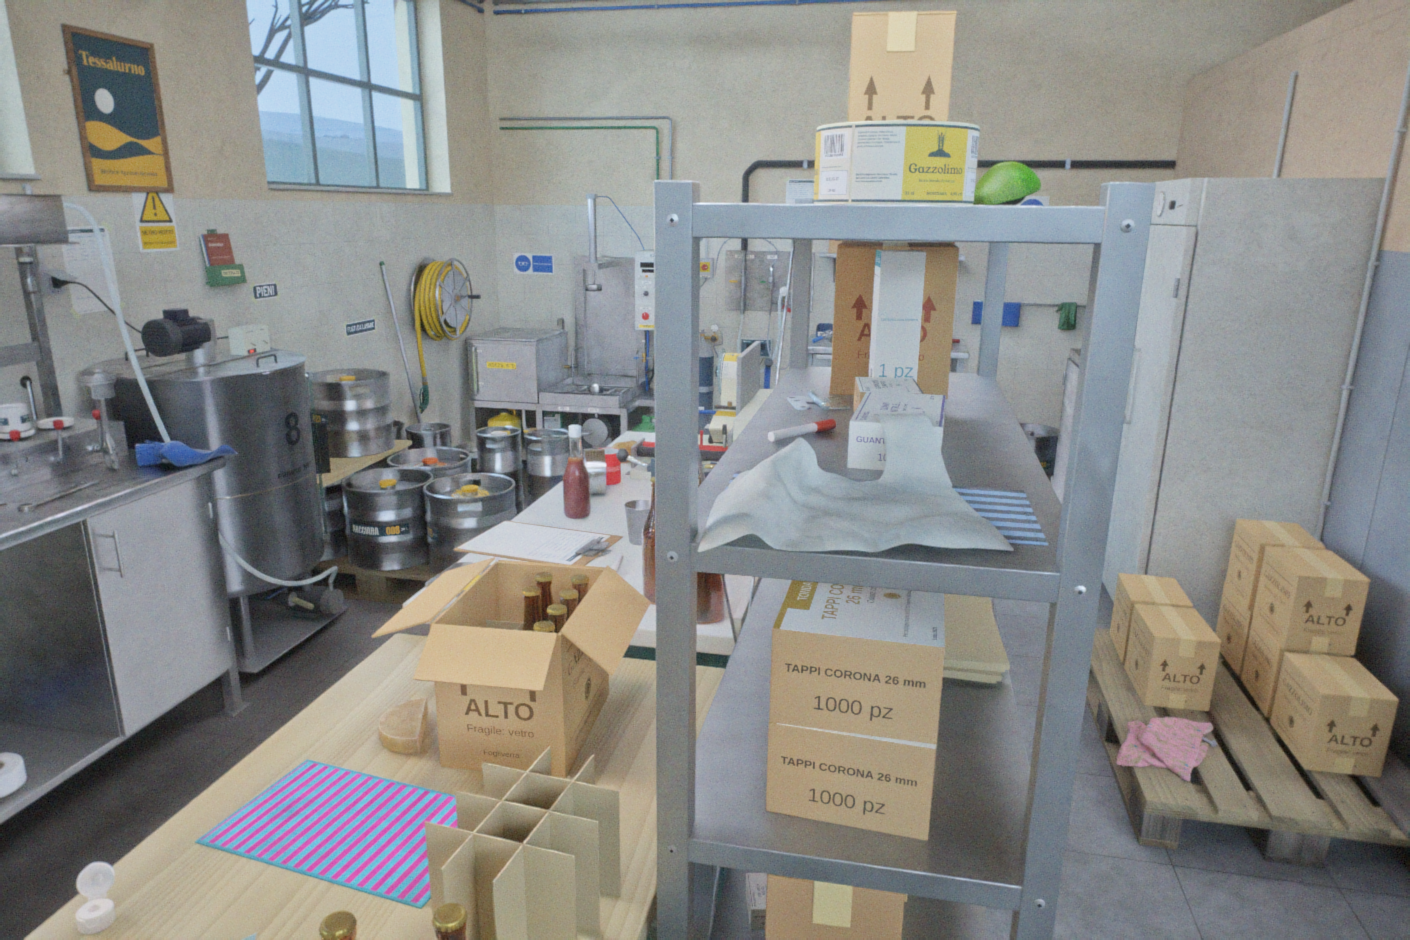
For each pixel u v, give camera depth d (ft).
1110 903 7.772
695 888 5.988
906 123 3.049
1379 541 9.865
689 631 3.290
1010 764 4.026
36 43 10.142
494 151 21.222
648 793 4.512
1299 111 12.676
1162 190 11.901
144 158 11.640
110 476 9.091
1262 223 10.573
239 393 10.486
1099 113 18.519
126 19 11.268
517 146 21.084
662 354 3.037
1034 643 12.464
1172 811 8.347
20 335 10.186
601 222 21.152
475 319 21.024
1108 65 18.266
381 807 4.371
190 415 10.277
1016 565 3.030
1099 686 10.416
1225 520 11.515
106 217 11.176
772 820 3.639
